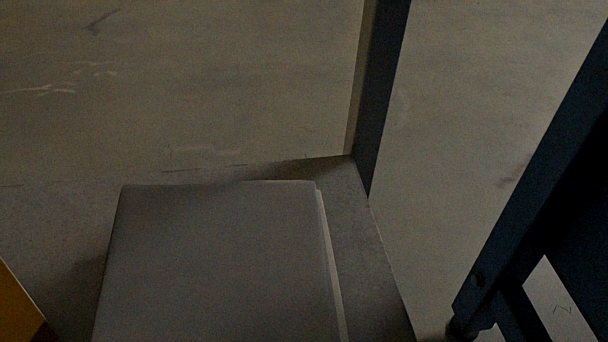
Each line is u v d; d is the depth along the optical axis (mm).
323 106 942
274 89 973
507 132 912
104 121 881
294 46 1091
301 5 1229
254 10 1199
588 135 355
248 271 356
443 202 781
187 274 351
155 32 1105
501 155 866
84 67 996
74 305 395
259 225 386
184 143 850
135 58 1027
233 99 944
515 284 510
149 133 864
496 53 1110
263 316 332
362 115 505
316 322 330
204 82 979
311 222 389
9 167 790
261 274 354
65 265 421
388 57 457
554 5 1295
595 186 405
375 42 442
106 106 911
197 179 500
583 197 414
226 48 1072
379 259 441
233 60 1040
